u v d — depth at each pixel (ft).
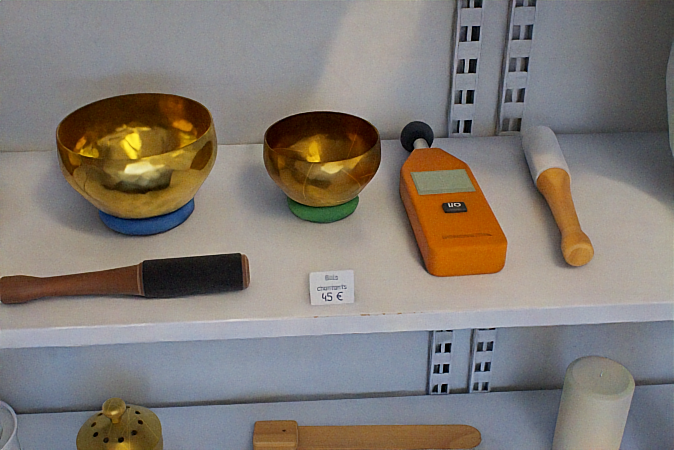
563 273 2.124
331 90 2.705
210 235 2.281
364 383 3.390
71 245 2.244
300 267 2.153
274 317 1.982
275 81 2.677
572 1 2.596
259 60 2.637
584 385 2.864
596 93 2.767
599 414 2.848
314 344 3.266
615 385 2.865
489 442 3.171
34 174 2.575
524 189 2.481
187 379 3.322
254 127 2.758
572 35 2.655
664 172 2.563
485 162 2.624
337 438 3.164
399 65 2.674
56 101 2.669
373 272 2.133
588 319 2.037
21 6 2.503
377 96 2.726
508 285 2.083
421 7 2.577
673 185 2.496
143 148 2.451
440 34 2.627
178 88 2.670
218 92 2.686
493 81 2.722
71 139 2.314
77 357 3.230
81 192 2.154
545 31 2.642
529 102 2.770
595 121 2.822
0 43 2.558
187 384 3.336
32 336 1.963
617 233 2.279
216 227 2.315
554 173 2.375
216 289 2.032
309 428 3.198
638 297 2.039
